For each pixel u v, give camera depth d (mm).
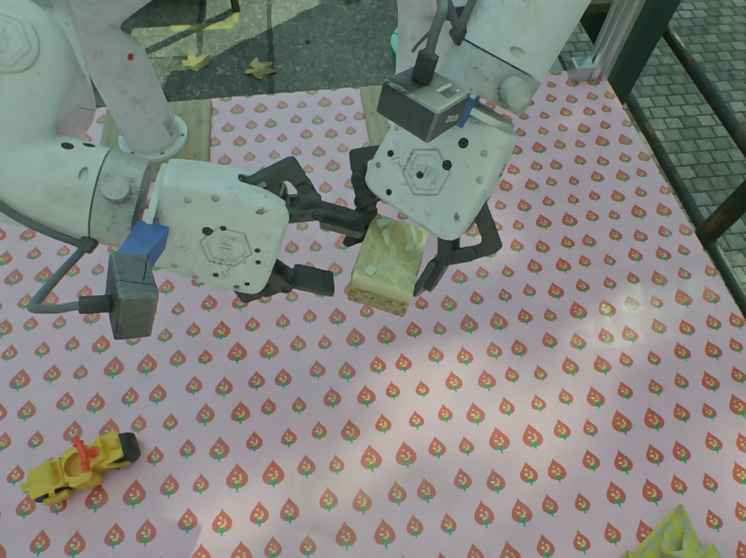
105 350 727
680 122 2145
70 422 674
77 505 622
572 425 683
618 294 790
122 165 364
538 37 340
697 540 602
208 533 609
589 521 623
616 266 817
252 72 2431
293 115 986
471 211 396
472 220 410
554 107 1011
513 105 349
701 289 798
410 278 449
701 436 679
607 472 653
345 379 711
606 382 716
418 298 780
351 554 600
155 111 844
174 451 657
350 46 2561
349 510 624
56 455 652
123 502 625
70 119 393
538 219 864
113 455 608
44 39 330
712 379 721
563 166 928
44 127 345
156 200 367
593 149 952
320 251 822
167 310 762
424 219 413
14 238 825
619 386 713
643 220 867
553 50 352
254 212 384
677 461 661
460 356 732
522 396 703
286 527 613
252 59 2494
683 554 582
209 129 949
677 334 756
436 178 399
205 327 749
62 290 777
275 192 426
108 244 381
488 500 633
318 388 704
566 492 639
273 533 610
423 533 613
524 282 799
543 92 1034
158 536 606
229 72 2441
